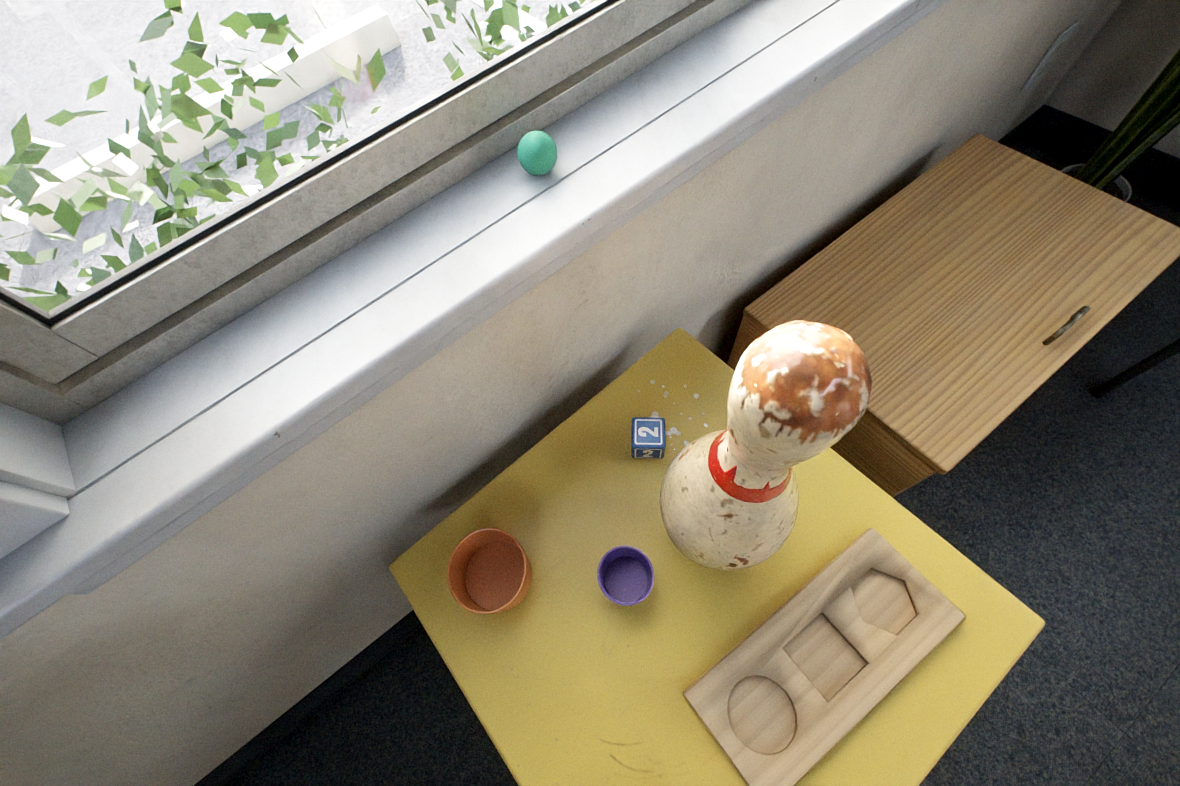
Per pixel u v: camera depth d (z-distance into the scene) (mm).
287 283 396
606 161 419
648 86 458
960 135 1048
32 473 314
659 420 583
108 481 336
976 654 475
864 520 542
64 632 420
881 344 769
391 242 408
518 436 710
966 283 799
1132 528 940
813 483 567
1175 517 939
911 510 1004
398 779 908
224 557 484
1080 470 998
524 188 417
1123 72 1181
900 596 500
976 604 493
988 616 487
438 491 672
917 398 722
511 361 564
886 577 510
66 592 321
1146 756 792
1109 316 742
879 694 460
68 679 464
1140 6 1102
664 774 463
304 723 969
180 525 400
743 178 607
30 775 532
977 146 929
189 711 659
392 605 859
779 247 840
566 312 566
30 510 308
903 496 1018
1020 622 482
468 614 551
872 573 513
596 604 538
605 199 398
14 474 303
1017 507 982
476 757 908
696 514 393
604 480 601
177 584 468
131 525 320
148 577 437
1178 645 851
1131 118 1017
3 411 325
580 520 582
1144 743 800
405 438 538
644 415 633
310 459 464
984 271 805
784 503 366
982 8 697
